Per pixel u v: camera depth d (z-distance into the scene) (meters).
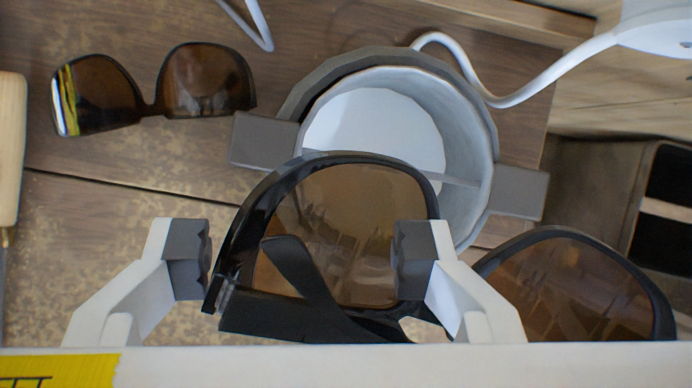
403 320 0.469
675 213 1.001
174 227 0.148
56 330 0.431
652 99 0.699
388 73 0.320
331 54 0.443
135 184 0.431
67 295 0.430
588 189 1.141
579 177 1.184
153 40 0.424
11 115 0.393
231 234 0.147
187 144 0.433
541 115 0.471
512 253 0.180
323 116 0.389
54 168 0.421
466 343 0.118
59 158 0.421
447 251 0.147
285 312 0.141
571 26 0.426
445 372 0.110
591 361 0.114
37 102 0.416
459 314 0.142
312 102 0.414
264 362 0.110
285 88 0.440
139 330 0.139
